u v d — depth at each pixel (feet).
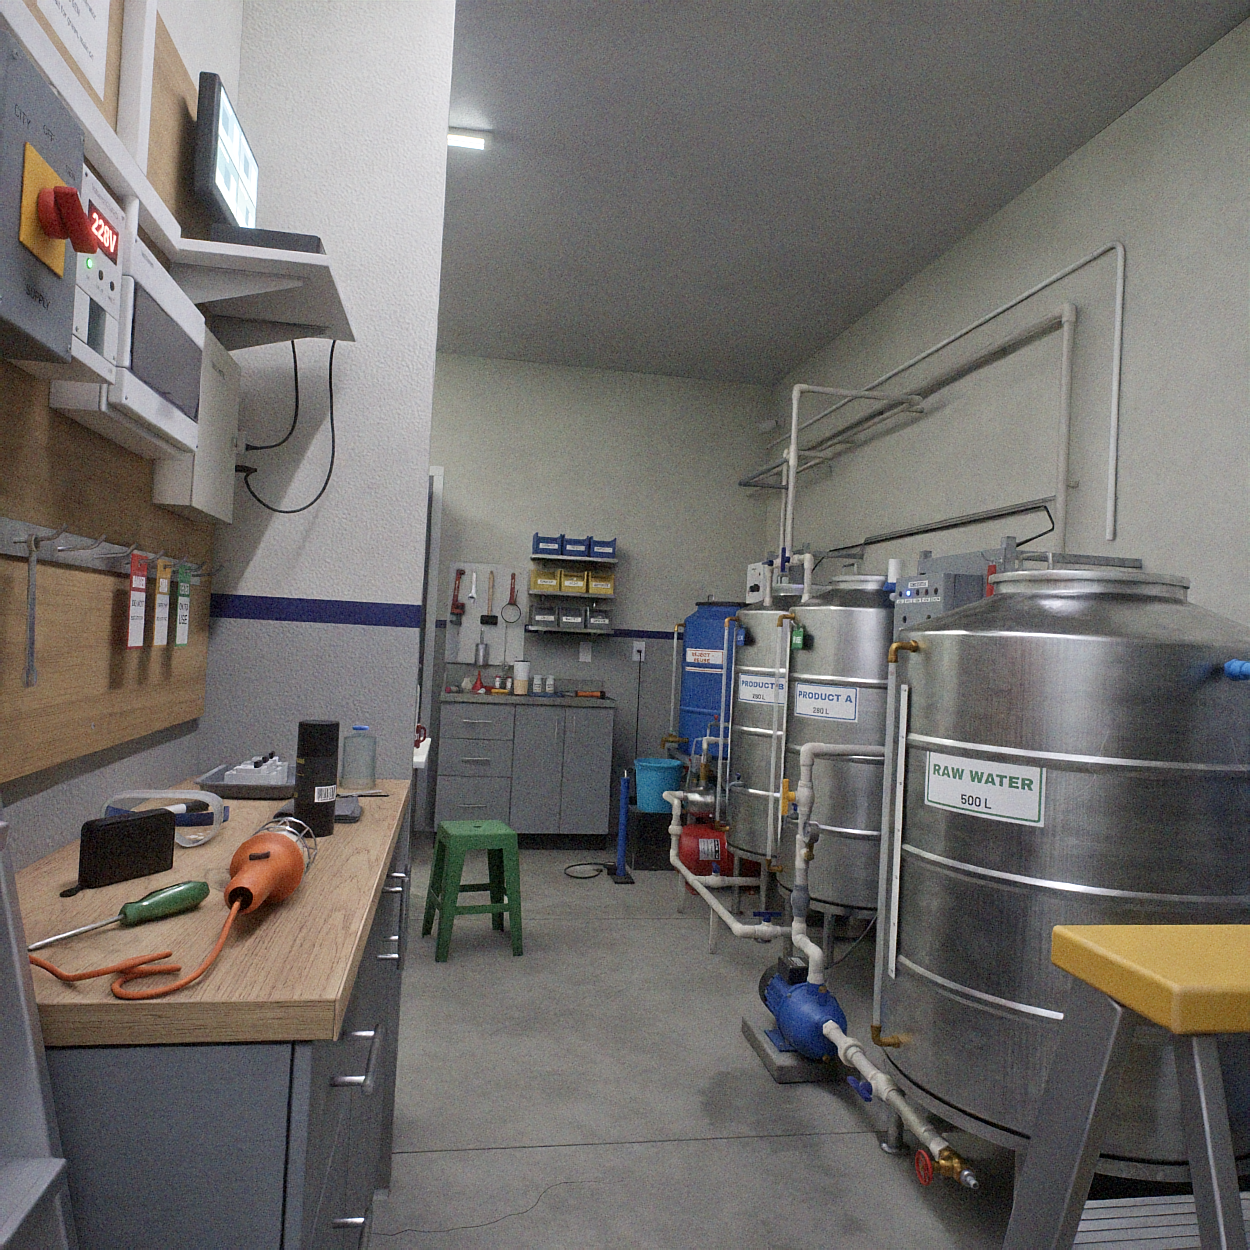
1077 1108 2.485
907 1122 6.712
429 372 6.708
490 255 13.635
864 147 10.178
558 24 8.388
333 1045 3.213
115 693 4.666
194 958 2.935
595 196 11.631
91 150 3.917
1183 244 8.418
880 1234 6.423
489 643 18.575
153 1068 2.608
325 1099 3.064
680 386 19.415
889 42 8.396
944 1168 6.109
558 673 18.910
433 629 18.451
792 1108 8.108
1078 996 2.505
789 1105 8.159
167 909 3.286
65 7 3.709
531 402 18.868
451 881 11.326
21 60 2.714
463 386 18.637
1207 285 8.115
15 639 3.584
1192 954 2.412
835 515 16.011
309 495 6.557
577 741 17.237
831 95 9.247
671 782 16.281
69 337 3.135
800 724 10.795
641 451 19.256
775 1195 6.815
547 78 9.209
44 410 3.722
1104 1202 2.829
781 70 8.886
